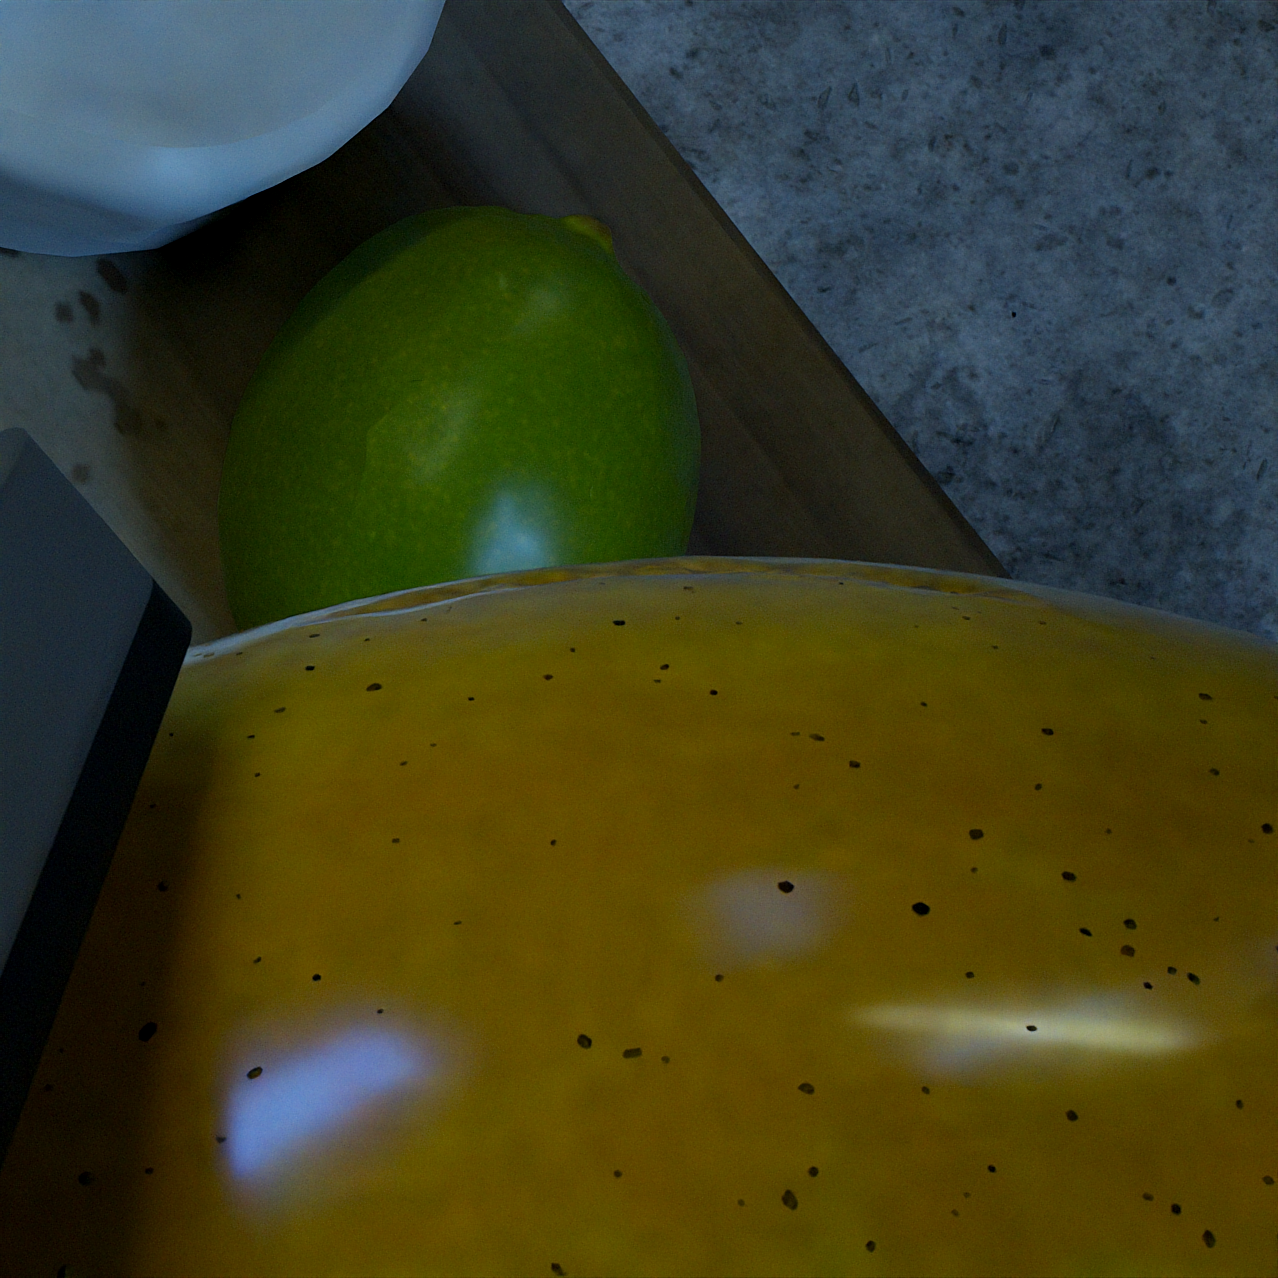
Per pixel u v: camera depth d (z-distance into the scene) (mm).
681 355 406
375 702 87
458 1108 76
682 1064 76
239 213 443
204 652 95
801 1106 76
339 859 82
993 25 1340
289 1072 78
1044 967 78
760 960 78
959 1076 76
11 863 70
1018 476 1342
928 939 79
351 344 395
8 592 77
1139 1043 77
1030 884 80
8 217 410
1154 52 1355
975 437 1338
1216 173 1361
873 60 1329
